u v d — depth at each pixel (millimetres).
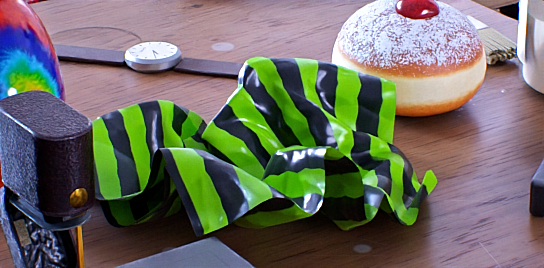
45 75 788
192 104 920
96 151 780
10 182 706
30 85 779
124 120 804
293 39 1010
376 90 825
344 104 825
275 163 752
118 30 1030
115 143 790
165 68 961
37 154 677
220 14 1053
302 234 774
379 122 827
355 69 880
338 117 826
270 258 753
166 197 732
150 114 814
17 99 703
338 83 824
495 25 1025
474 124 887
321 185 721
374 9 898
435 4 890
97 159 778
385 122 828
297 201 733
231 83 947
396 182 791
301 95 812
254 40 1009
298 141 814
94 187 695
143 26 1036
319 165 723
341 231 776
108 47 1003
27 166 688
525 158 846
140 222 766
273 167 753
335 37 1011
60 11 1064
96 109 916
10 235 720
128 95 933
